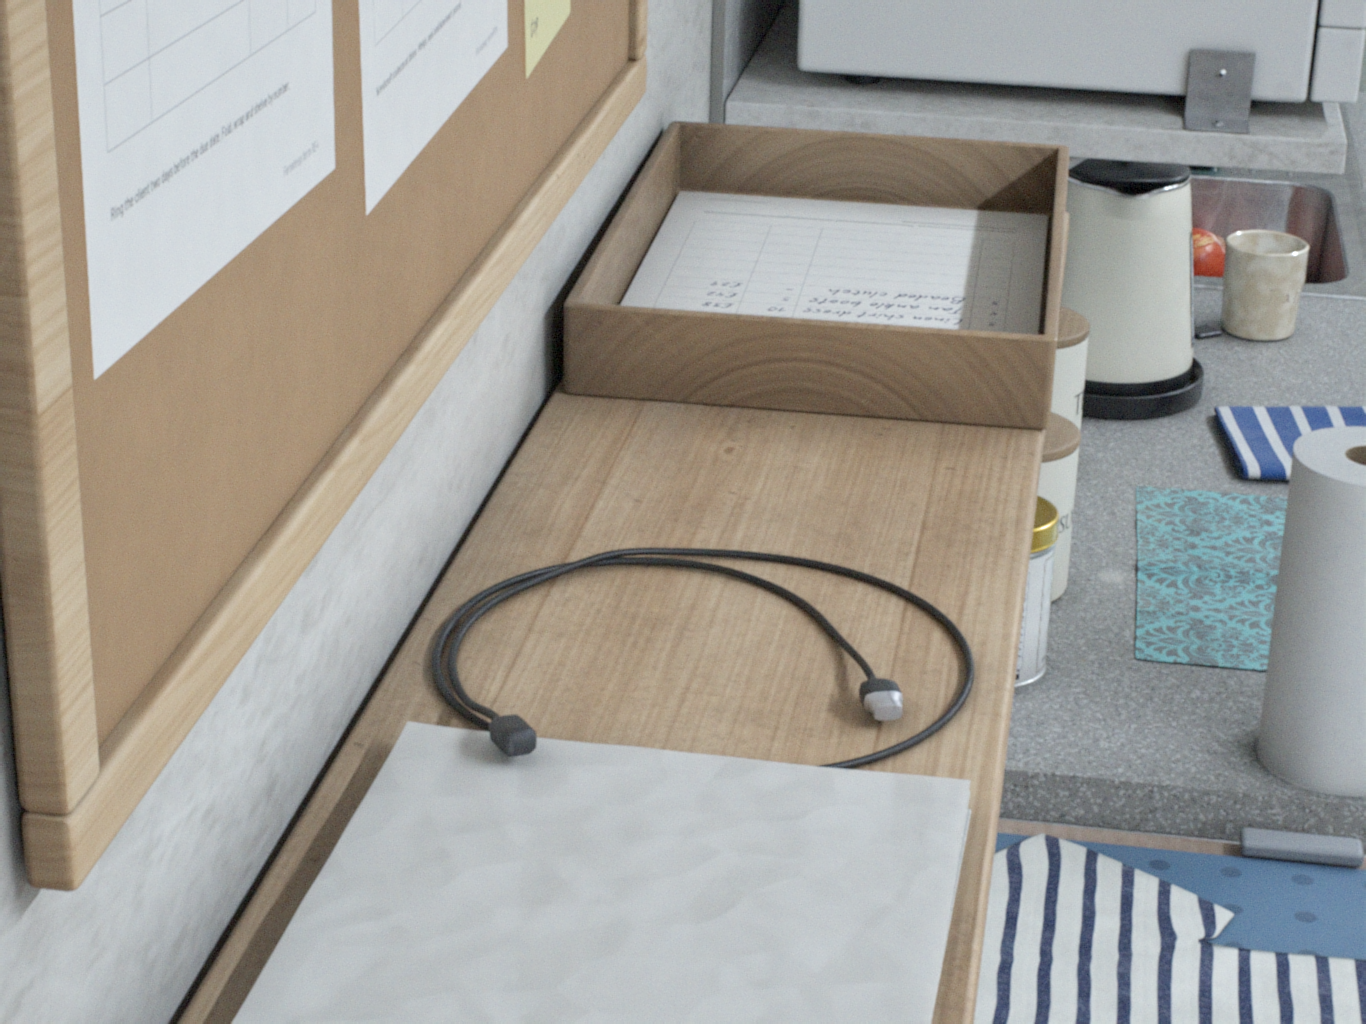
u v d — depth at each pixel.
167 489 0.729
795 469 1.199
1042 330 1.360
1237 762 1.904
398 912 0.836
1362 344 2.715
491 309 1.155
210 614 0.770
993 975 1.648
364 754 0.950
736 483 1.183
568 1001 0.793
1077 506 2.318
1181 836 1.886
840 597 1.078
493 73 1.072
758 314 1.364
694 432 1.237
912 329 1.239
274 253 0.806
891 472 1.199
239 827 0.859
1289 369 2.643
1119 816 1.887
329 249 0.864
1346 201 3.165
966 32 1.730
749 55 1.841
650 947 0.821
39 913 0.693
